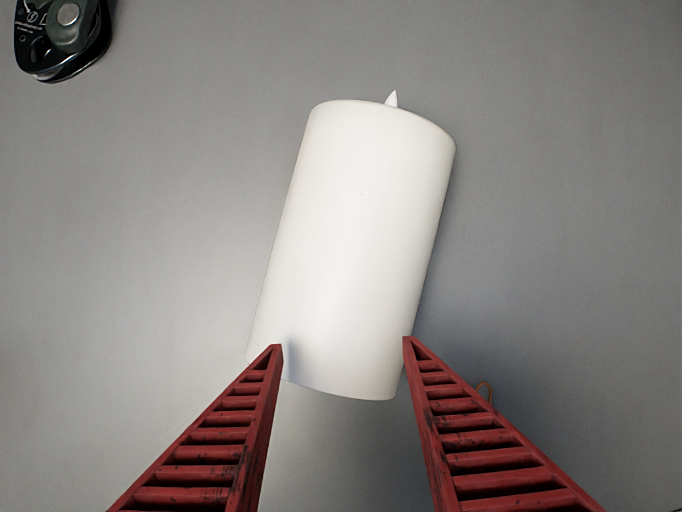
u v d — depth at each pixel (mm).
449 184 282
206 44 293
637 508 265
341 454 274
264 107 289
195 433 135
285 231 223
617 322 274
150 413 279
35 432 280
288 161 286
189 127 290
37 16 279
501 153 283
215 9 295
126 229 287
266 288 225
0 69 298
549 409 272
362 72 288
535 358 274
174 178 288
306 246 211
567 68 285
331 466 274
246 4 294
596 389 272
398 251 211
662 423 269
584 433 270
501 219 280
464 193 282
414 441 273
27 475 279
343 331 204
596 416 270
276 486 274
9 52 298
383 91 287
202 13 295
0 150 293
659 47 284
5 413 282
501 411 273
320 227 210
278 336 210
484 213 281
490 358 275
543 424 271
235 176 287
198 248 285
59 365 283
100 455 278
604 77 284
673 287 274
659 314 273
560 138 282
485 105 285
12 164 292
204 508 111
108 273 285
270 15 293
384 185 208
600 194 279
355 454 274
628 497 266
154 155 289
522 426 272
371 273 207
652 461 267
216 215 285
